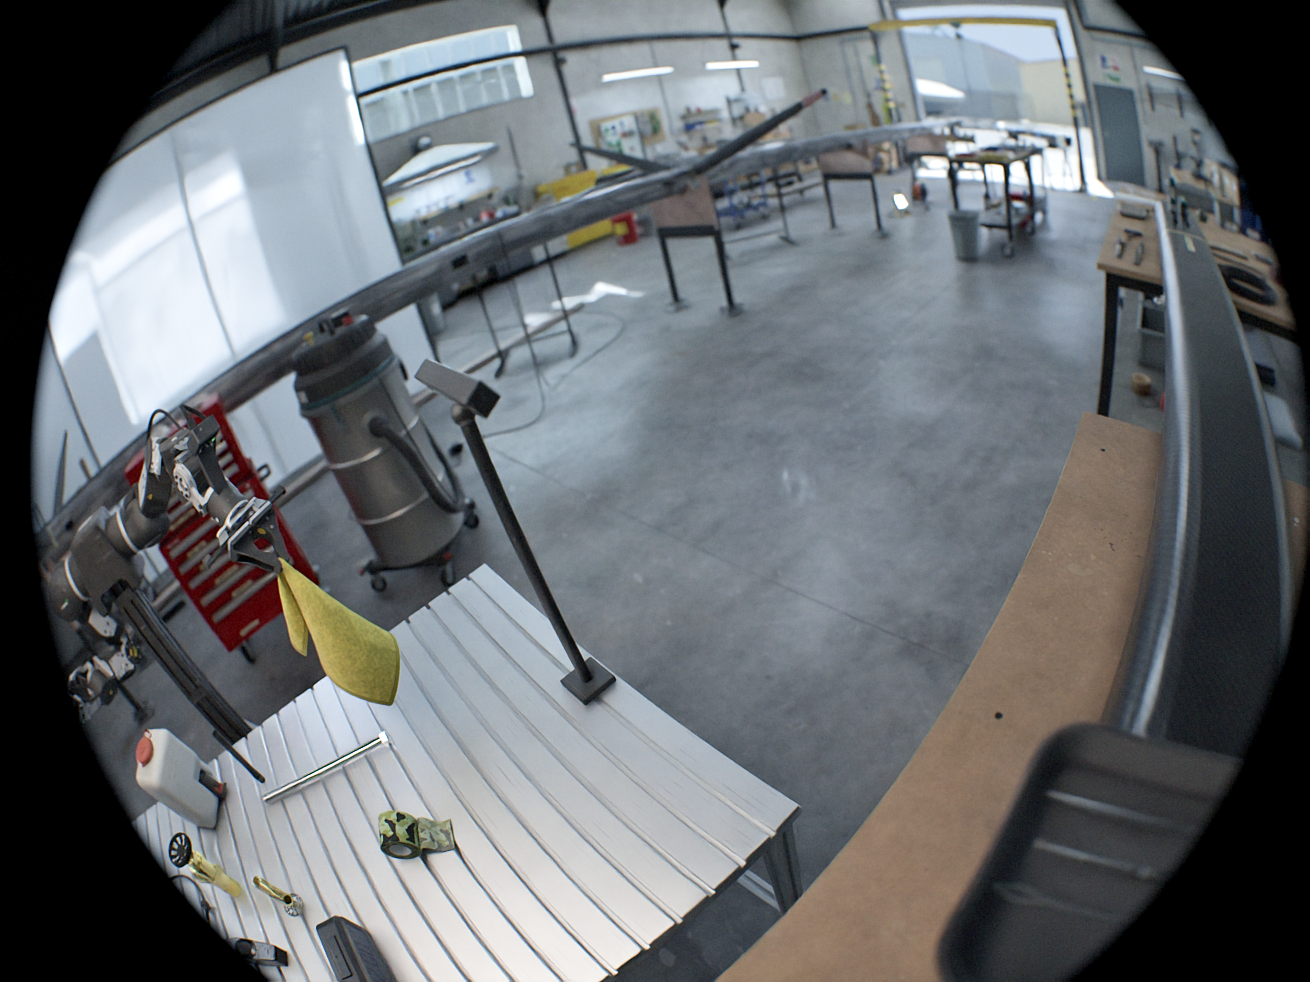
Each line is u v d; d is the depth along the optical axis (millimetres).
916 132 6171
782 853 646
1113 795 230
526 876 567
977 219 4204
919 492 2177
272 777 719
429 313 6058
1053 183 7672
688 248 6619
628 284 5762
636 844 589
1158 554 395
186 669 848
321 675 2023
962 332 3271
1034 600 554
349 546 2825
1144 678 298
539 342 4834
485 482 628
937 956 178
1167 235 1139
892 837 397
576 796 661
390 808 668
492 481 628
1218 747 210
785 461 2568
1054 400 2450
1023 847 233
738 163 4228
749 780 635
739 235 6694
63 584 587
